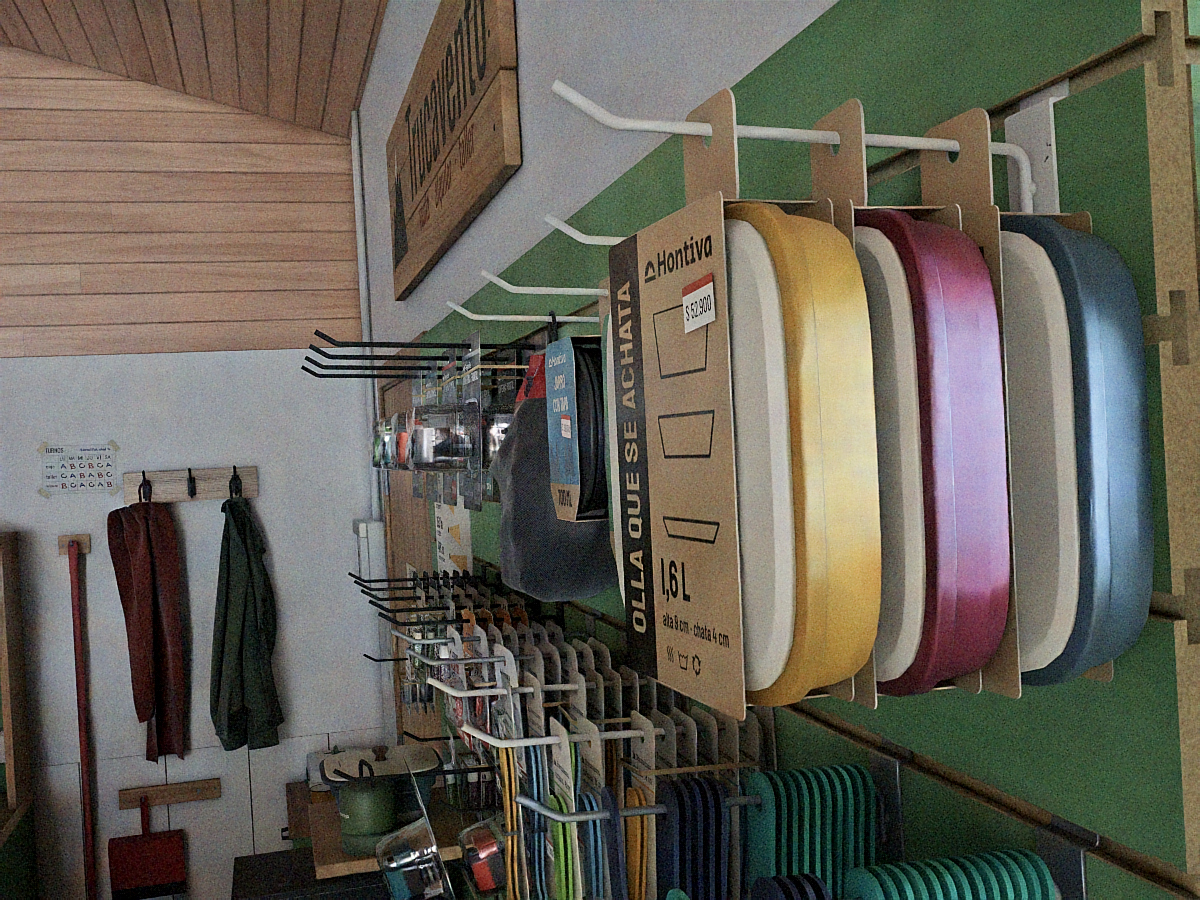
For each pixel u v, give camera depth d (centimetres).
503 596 165.7
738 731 75.5
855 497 37.3
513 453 100.1
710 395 40.3
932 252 38.3
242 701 363.7
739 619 38.9
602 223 108.9
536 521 97.6
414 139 224.7
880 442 39.6
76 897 366.0
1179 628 42.6
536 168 141.3
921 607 38.3
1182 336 43.0
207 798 375.2
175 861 368.3
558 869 74.3
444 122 189.7
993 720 53.6
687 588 43.0
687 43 91.2
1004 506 38.8
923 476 38.1
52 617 365.0
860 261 40.5
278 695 382.9
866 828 61.8
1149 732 44.0
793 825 60.1
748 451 38.3
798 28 72.9
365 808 176.2
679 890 45.0
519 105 148.2
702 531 41.5
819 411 36.5
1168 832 43.3
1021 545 41.6
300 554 385.2
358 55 312.0
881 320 39.3
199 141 378.1
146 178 373.6
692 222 41.1
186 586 375.6
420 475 172.1
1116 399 39.9
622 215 102.9
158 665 371.2
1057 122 47.1
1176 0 42.8
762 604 38.0
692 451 42.0
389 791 178.5
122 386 371.1
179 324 375.8
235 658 362.0
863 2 61.2
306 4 285.0
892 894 45.7
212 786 375.6
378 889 209.5
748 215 39.0
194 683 376.0
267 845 381.5
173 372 375.2
